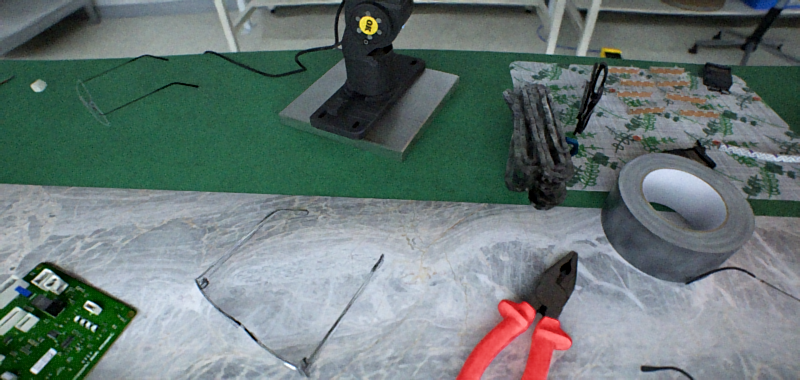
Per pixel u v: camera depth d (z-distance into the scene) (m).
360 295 0.352
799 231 0.374
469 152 0.469
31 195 0.453
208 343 0.325
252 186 0.446
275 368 0.310
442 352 0.315
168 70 0.639
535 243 0.380
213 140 0.505
